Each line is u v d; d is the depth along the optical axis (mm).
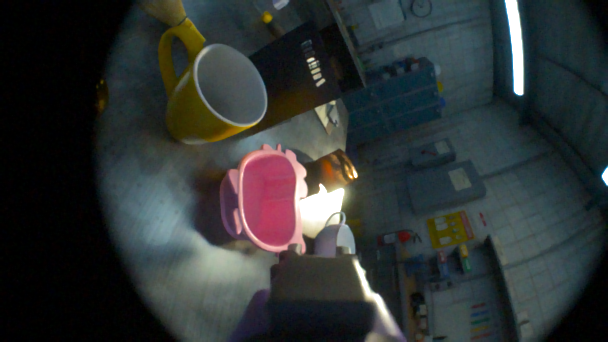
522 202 1596
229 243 181
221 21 243
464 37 2224
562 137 1526
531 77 1744
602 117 841
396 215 2188
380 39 2321
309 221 360
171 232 119
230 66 164
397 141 3188
